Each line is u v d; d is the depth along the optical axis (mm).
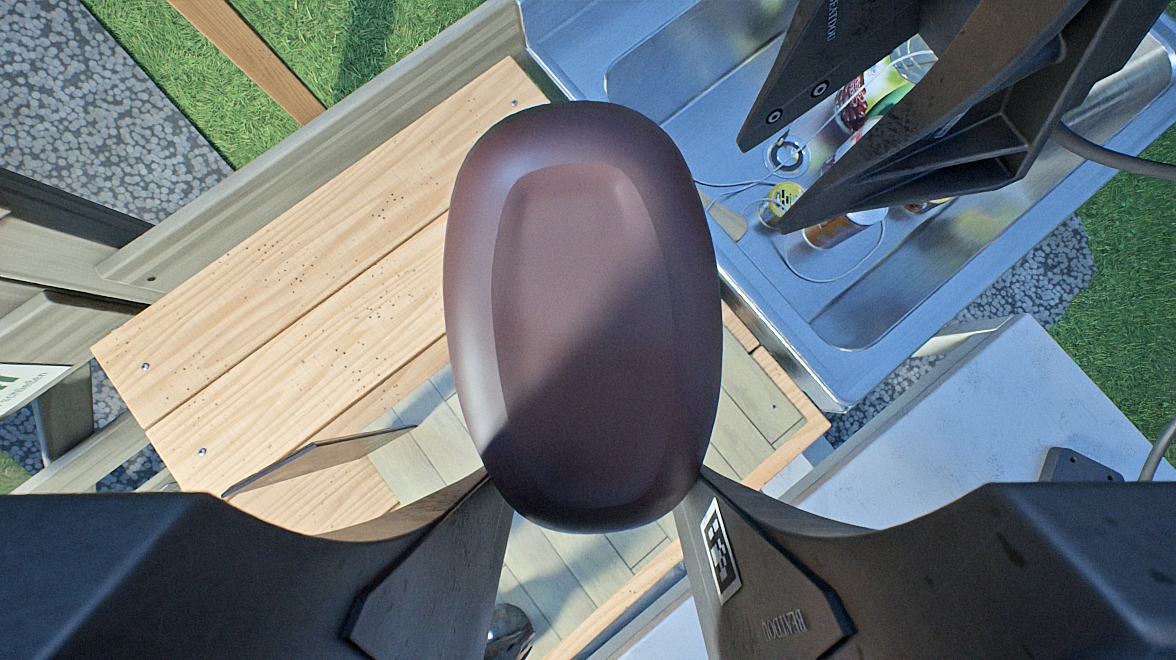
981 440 427
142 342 462
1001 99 127
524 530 436
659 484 92
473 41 588
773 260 710
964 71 106
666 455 90
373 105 565
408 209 487
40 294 509
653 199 79
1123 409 1314
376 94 555
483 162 80
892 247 715
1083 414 432
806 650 55
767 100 181
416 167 494
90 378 677
